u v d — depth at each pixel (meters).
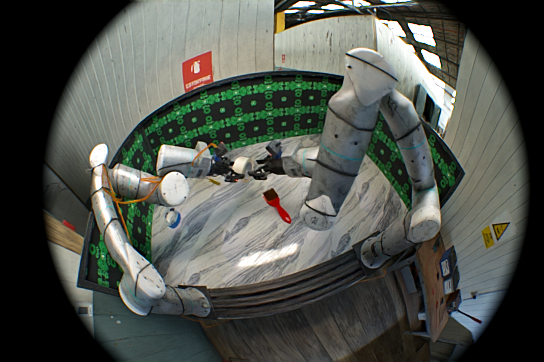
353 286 1.065
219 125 0.880
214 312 0.370
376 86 0.153
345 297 1.000
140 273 0.116
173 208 0.692
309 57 2.059
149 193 0.320
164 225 0.654
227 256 0.595
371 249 0.496
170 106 0.586
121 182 0.197
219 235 0.658
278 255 0.612
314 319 0.875
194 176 0.427
